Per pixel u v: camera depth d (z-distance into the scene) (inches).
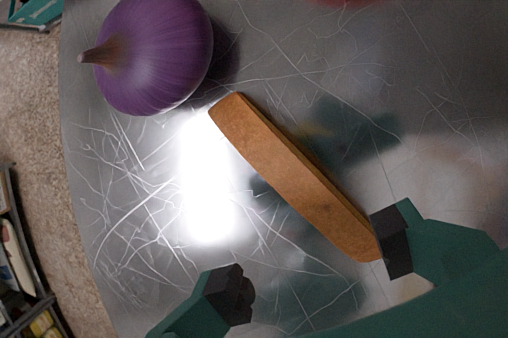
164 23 4.36
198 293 3.41
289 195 5.54
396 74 5.56
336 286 6.95
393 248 2.79
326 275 6.92
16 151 53.04
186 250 7.50
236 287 3.67
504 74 4.85
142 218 7.56
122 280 8.37
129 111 5.26
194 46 4.70
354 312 7.04
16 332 42.28
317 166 6.36
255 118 5.57
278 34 5.85
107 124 7.13
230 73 6.24
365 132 5.99
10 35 46.50
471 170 5.63
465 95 5.28
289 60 5.95
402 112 5.73
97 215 7.92
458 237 2.04
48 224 55.18
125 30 4.34
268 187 6.67
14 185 56.11
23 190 55.28
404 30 5.28
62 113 7.40
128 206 7.57
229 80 6.28
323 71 5.87
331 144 6.19
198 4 4.74
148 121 6.87
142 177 7.26
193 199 7.10
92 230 8.13
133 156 7.17
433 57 5.27
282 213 6.75
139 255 7.91
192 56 4.75
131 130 7.02
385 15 5.28
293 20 5.71
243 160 6.64
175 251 7.59
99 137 7.27
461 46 5.02
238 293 3.65
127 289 8.43
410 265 2.84
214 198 6.98
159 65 4.59
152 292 8.19
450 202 5.91
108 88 4.95
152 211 7.43
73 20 6.64
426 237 2.37
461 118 5.43
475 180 5.65
